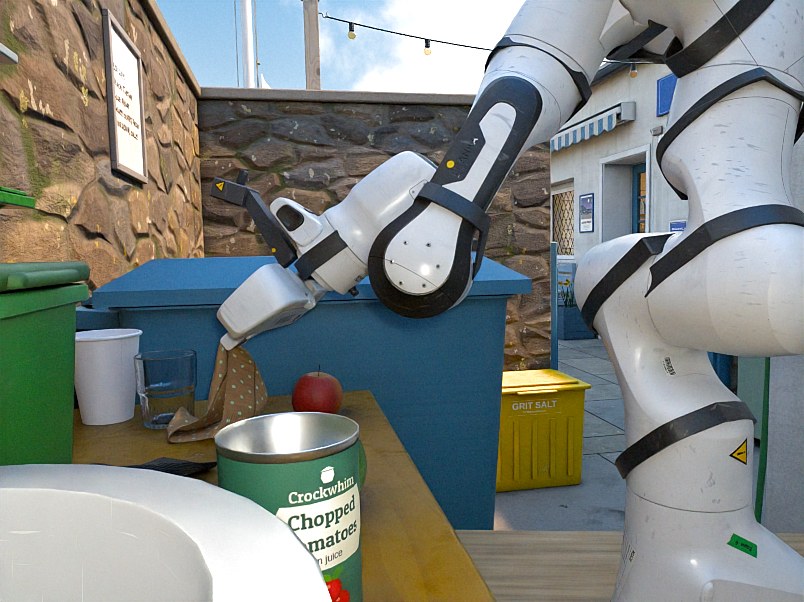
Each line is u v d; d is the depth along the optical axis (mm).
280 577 100
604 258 607
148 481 144
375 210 658
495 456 1037
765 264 462
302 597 94
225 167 2700
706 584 523
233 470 292
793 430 1409
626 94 6355
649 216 6019
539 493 2656
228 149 2697
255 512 125
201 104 2661
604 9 625
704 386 563
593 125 6675
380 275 581
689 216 534
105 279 1233
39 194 918
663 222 5812
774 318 456
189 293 900
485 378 1004
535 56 619
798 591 533
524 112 587
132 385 765
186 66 2265
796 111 540
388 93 2791
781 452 1446
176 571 116
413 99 2815
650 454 553
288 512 288
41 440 316
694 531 537
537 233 3002
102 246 1221
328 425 353
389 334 969
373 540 430
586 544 770
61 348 341
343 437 346
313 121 2757
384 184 659
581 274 636
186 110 2355
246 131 2705
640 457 564
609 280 588
